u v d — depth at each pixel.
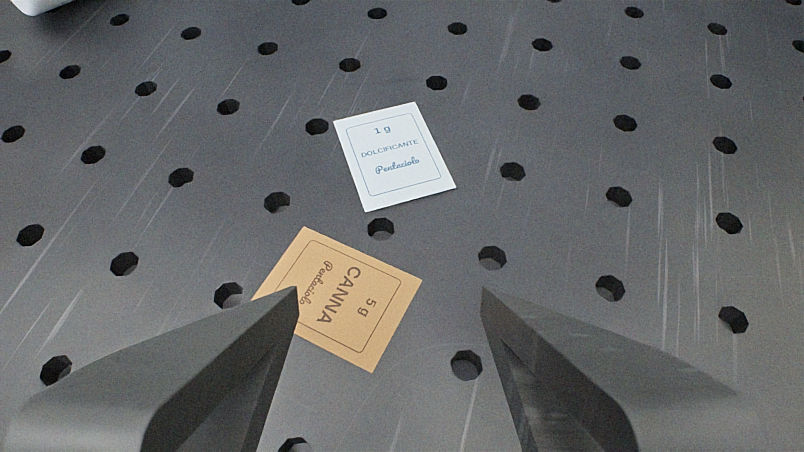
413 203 0.241
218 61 0.295
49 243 0.230
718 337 0.206
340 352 0.202
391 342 0.205
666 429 0.069
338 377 0.198
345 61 0.298
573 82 0.285
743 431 0.069
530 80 0.286
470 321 0.210
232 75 0.288
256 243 0.230
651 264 0.224
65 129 0.267
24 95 0.281
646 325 0.209
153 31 0.310
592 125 0.268
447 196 0.243
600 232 0.233
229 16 0.317
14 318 0.210
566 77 0.287
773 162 0.255
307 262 0.222
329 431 0.187
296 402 0.193
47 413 0.069
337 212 0.239
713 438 0.069
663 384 0.078
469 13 0.318
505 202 0.242
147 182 0.248
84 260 0.225
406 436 0.186
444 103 0.276
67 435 0.067
